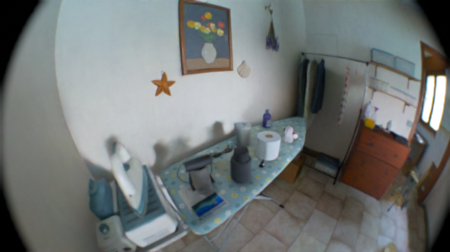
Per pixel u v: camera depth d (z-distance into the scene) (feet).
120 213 0.925
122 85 1.425
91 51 0.889
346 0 1.969
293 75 4.556
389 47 1.636
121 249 0.661
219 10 1.837
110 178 1.628
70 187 0.686
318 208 3.711
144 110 1.788
